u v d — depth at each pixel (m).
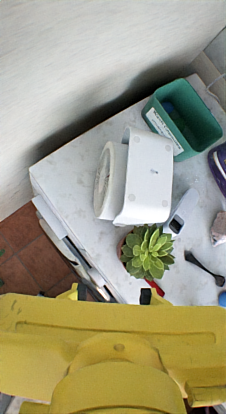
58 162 0.565
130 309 0.204
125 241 0.512
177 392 0.117
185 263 0.625
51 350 0.140
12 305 0.190
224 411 0.649
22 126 0.447
